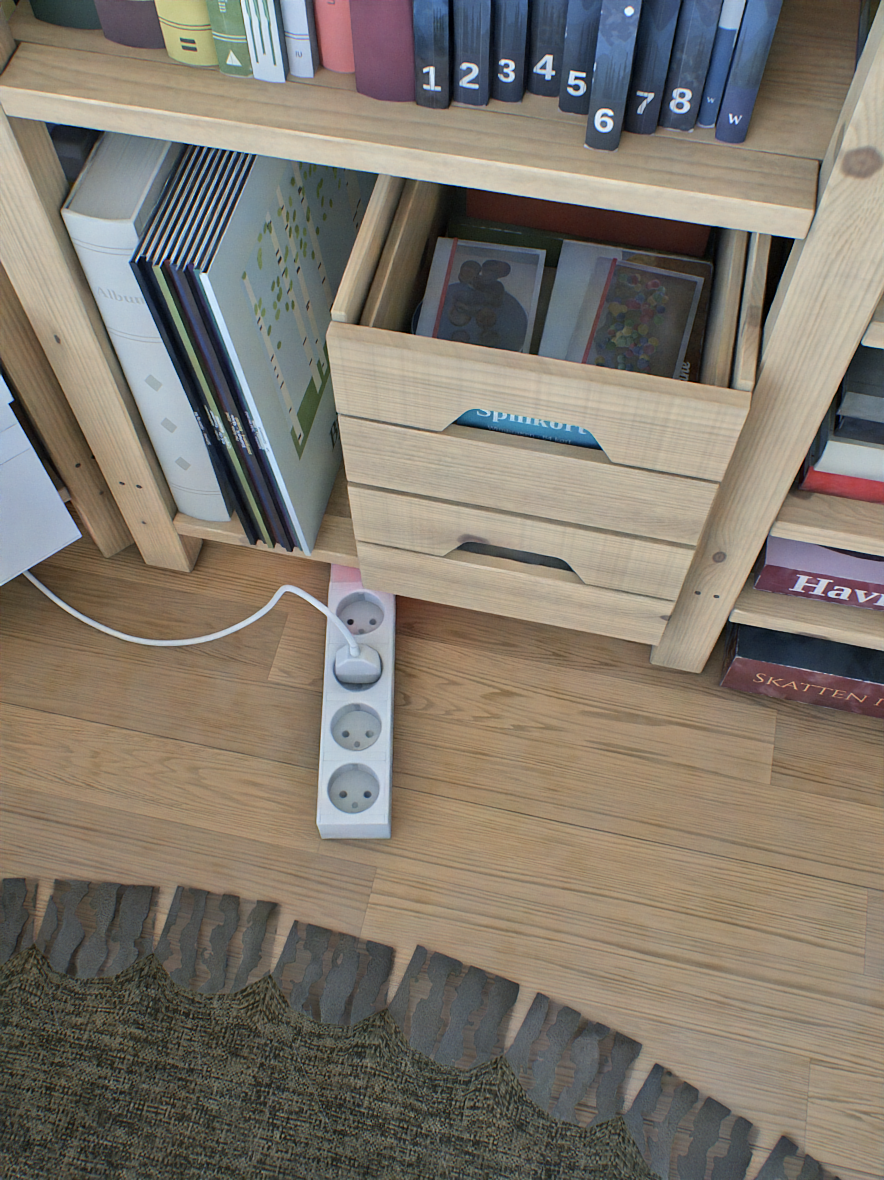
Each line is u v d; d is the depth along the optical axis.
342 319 0.644
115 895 0.876
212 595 1.001
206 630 0.985
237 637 0.982
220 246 0.660
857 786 0.917
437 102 0.556
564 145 0.547
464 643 0.978
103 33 0.587
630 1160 0.789
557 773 0.923
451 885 0.882
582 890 0.879
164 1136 0.797
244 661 0.971
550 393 0.640
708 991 0.844
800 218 0.531
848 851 0.893
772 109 0.559
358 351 0.645
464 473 0.729
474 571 0.839
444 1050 0.823
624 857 0.891
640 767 0.925
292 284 0.785
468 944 0.861
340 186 0.854
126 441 0.839
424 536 0.811
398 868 0.888
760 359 0.627
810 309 0.578
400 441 0.714
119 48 0.582
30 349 0.787
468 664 0.969
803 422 0.655
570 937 0.863
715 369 0.655
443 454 0.716
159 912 0.873
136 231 0.656
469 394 0.657
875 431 0.689
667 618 0.837
